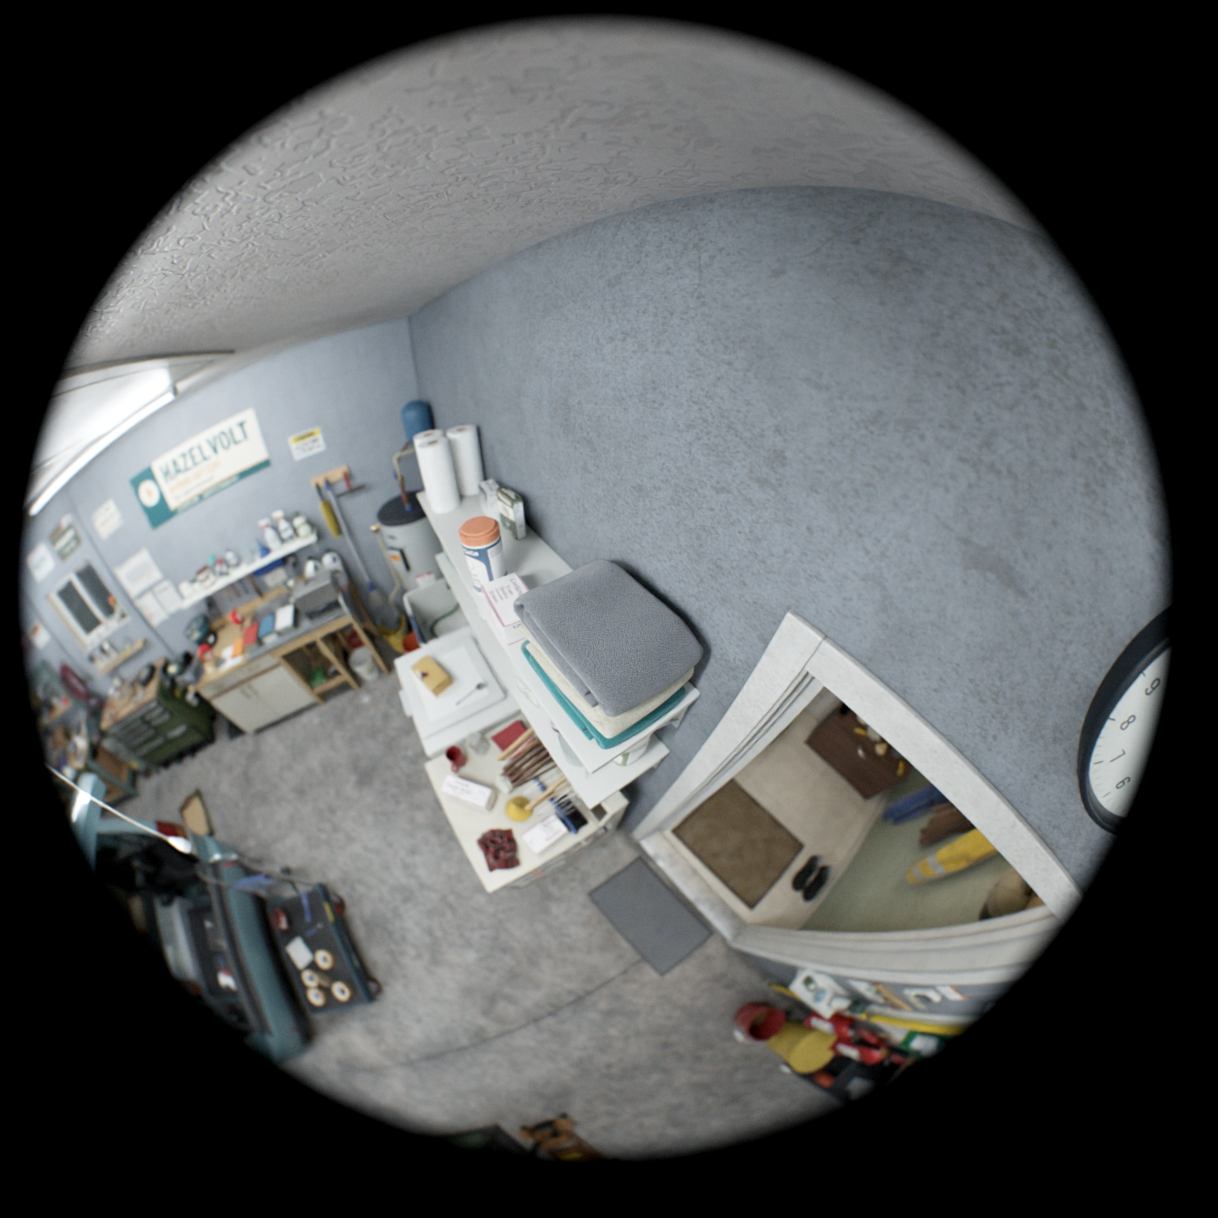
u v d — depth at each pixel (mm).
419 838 1797
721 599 576
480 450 1366
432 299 1201
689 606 657
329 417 1841
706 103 76
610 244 405
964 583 234
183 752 1665
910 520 272
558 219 384
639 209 326
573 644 581
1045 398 98
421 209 258
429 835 1826
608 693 521
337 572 2416
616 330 502
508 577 893
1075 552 112
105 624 964
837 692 411
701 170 188
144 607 1278
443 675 1698
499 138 132
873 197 120
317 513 2160
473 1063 636
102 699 963
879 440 269
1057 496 119
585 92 76
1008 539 178
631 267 405
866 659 371
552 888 1648
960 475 206
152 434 910
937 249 110
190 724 1598
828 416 306
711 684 688
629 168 204
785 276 254
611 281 451
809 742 2203
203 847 849
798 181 157
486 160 169
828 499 351
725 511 496
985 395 152
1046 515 135
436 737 1526
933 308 152
